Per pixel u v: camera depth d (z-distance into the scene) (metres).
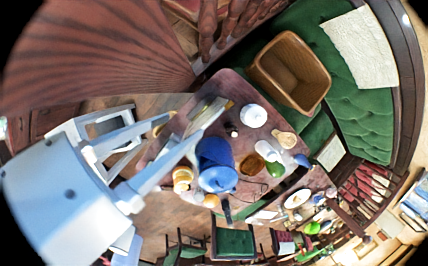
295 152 0.566
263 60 0.602
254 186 0.597
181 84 0.265
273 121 0.496
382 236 0.761
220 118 0.462
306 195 0.690
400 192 0.500
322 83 0.504
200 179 0.321
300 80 0.639
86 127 0.925
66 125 0.337
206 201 0.518
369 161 0.770
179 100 1.017
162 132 0.448
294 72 0.621
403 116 0.293
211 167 0.317
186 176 0.434
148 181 0.080
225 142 0.470
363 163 0.788
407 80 0.176
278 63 0.616
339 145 0.894
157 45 0.071
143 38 0.053
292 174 1.481
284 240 1.037
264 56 0.595
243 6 0.149
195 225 1.592
